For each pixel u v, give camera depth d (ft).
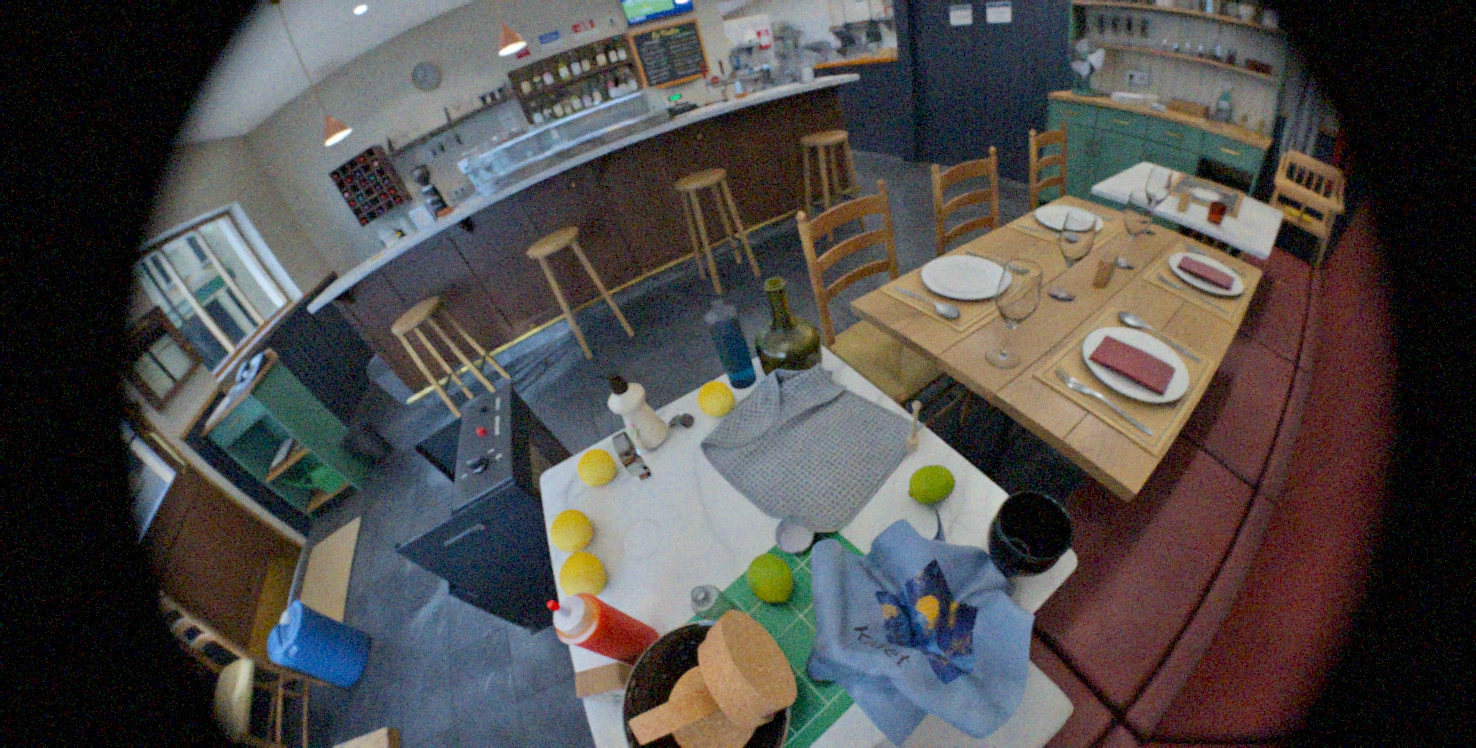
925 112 11.788
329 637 3.436
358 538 5.617
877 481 1.920
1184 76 4.935
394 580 4.837
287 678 3.008
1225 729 0.847
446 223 5.959
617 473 2.332
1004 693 1.062
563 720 3.257
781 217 9.627
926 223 9.258
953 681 1.109
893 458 1.990
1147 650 1.621
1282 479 1.883
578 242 8.138
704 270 9.790
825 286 7.996
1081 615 1.904
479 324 7.939
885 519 1.777
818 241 9.635
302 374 7.603
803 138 8.330
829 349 4.401
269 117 6.575
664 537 1.954
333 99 7.650
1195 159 4.974
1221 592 1.637
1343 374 1.586
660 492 2.166
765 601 1.519
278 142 7.187
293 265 8.267
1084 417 1.894
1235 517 1.891
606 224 8.214
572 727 3.199
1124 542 2.106
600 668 1.318
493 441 2.984
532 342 8.841
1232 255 5.968
